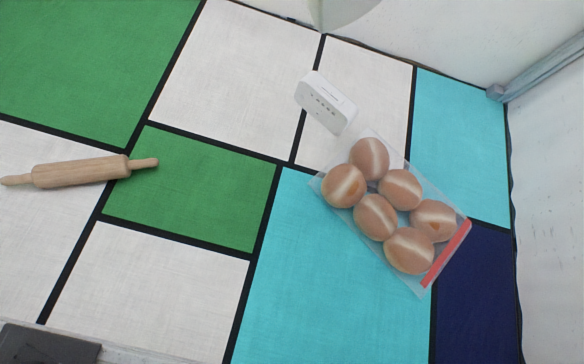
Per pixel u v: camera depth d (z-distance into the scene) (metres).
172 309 0.455
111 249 0.467
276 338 0.469
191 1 0.670
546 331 0.514
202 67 0.615
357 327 0.499
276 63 0.656
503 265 0.594
